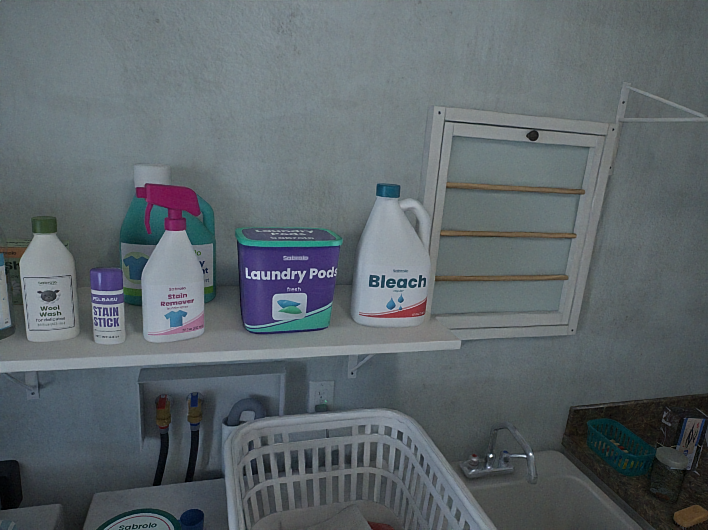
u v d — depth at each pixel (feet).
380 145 3.833
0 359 2.424
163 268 2.640
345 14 3.507
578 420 5.126
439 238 4.071
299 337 2.955
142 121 3.343
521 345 4.737
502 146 4.093
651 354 5.241
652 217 4.747
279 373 3.888
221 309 3.305
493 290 4.454
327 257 2.937
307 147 3.686
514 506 4.712
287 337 2.942
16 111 3.134
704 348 5.437
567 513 4.852
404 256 3.089
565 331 4.691
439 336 3.137
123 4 3.135
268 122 3.564
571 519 4.830
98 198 3.397
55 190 3.313
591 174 4.302
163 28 3.229
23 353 2.501
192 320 2.786
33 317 2.587
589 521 4.631
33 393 3.613
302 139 3.661
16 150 3.191
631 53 4.208
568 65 4.080
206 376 3.752
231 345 2.777
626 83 4.259
